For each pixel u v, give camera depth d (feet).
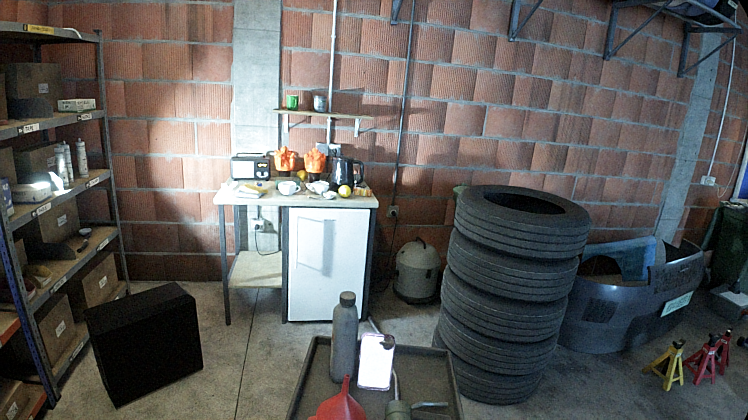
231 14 7.372
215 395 5.924
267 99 8.014
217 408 5.674
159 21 7.148
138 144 7.882
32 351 4.700
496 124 9.215
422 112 8.785
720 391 6.406
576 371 7.138
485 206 5.496
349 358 2.913
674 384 6.735
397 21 7.995
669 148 10.452
